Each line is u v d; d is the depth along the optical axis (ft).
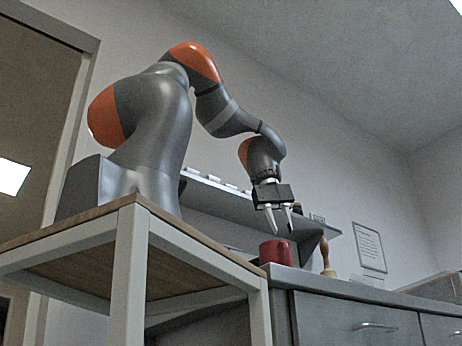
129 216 1.609
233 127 4.248
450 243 10.185
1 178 11.969
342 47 8.624
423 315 3.895
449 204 10.579
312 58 8.867
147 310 2.763
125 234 1.572
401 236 9.515
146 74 2.874
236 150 6.867
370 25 8.135
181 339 3.607
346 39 8.441
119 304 1.416
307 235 6.524
